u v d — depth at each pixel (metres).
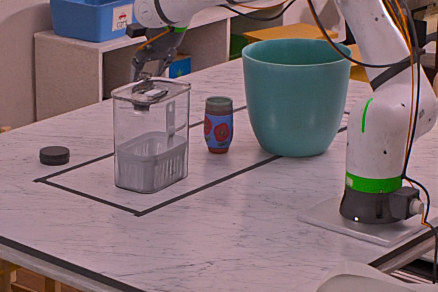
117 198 3.288
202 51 5.593
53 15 5.098
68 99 5.106
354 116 3.032
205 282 2.809
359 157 3.043
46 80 5.170
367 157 3.031
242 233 3.063
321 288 2.156
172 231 3.080
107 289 2.871
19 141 3.722
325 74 3.440
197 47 5.607
